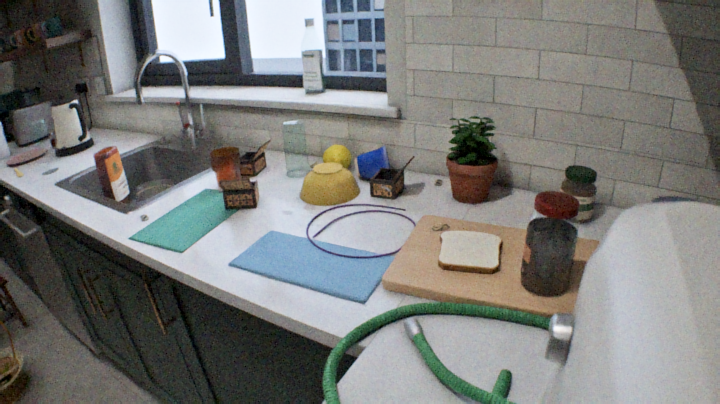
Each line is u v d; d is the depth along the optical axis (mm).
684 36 677
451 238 754
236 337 850
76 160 1447
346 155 1119
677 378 117
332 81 1340
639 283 173
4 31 2246
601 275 212
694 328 130
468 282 657
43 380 1559
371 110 1096
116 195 1229
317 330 612
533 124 923
